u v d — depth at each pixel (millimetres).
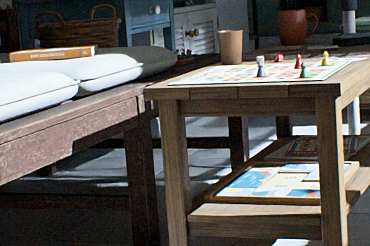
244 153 2785
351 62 1895
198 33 3881
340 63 1873
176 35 3760
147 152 2096
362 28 3607
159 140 2901
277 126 2531
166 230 2286
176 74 2278
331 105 1630
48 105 1760
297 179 1977
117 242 2213
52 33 2637
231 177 2000
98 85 1938
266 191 1863
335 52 2158
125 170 3057
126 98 1996
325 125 1640
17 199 2244
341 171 1659
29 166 1624
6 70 1996
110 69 2003
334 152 1643
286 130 2524
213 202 1850
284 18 2430
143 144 2076
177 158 1760
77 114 1783
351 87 1675
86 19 3044
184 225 1781
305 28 2441
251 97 1651
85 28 2638
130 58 2126
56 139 1715
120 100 1967
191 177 2874
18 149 1590
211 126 3825
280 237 1724
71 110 1763
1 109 1578
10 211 2606
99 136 1882
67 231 2347
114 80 2008
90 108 1835
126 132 2082
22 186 2928
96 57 2064
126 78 2070
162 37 3627
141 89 2071
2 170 1542
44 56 2105
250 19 9031
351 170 1989
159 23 3255
